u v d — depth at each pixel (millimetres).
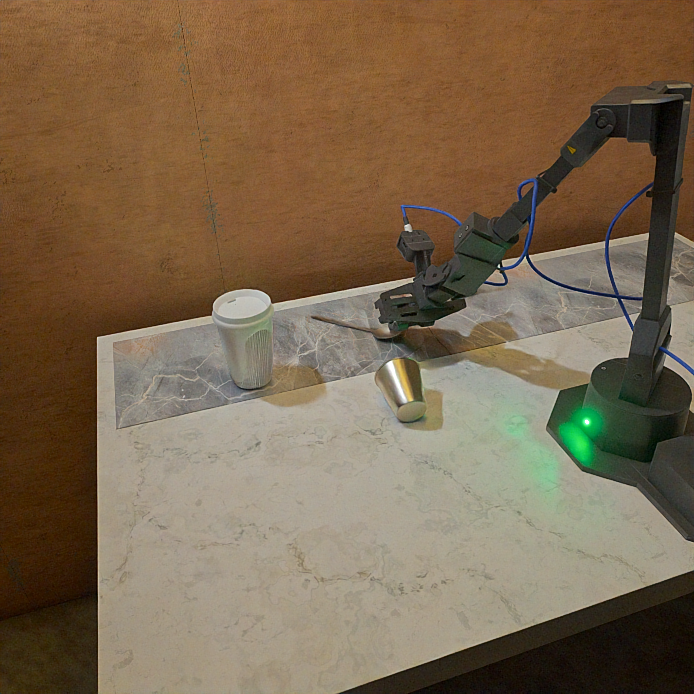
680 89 673
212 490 824
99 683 623
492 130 1220
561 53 1182
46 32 915
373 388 987
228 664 634
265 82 1045
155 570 727
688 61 1277
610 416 820
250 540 758
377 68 1090
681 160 694
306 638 654
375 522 774
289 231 1198
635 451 825
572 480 819
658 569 708
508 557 727
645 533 748
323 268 1263
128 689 617
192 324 1155
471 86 1160
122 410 960
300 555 738
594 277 1247
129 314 1185
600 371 869
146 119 1018
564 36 1166
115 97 987
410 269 1330
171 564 733
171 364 1053
